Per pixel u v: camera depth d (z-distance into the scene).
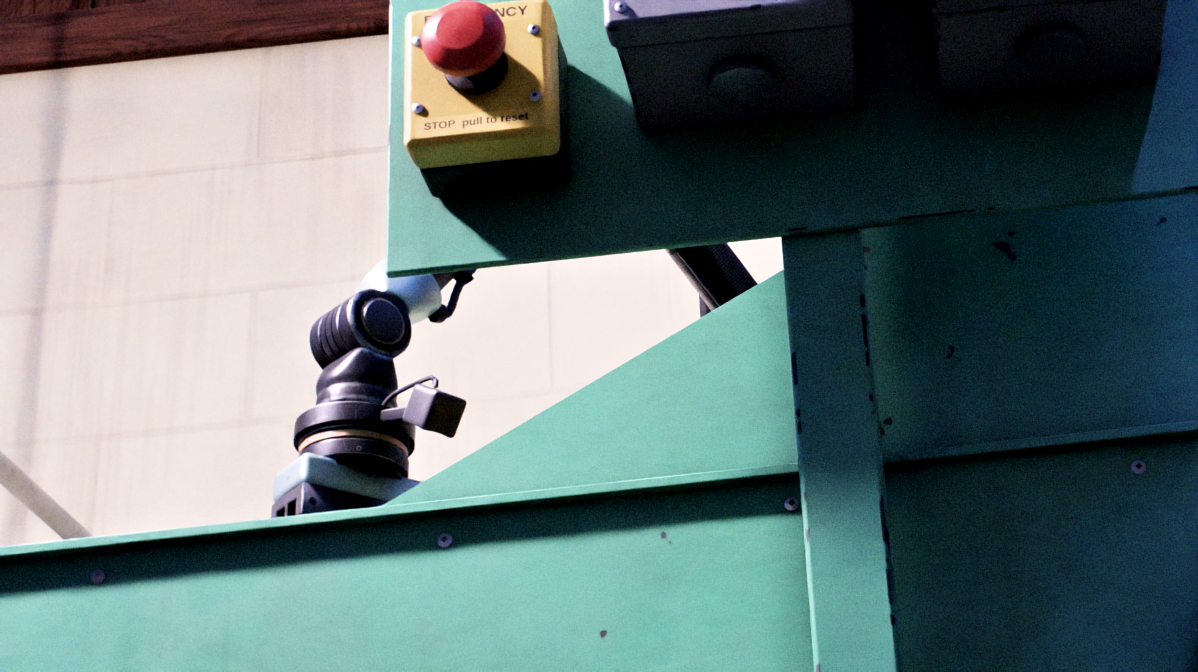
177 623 1.092
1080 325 1.144
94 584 1.103
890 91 1.112
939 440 1.118
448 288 2.898
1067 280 1.156
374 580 1.097
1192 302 1.147
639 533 1.102
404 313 1.300
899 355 1.141
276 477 1.235
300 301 2.899
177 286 2.918
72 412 2.840
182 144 3.020
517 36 1.070
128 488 2.787
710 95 1.081
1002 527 1.095
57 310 2.910
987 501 1.102
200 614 1.093
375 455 1.233
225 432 2.817
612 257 2.908
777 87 1.081
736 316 1.156
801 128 1.104
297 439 1.269
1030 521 1.096
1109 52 1.081
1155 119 1.097
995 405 1.125
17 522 2.773
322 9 3.086
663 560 1.095
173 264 2.934
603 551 1.099
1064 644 1.066
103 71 3.082
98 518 2.770
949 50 1.066
